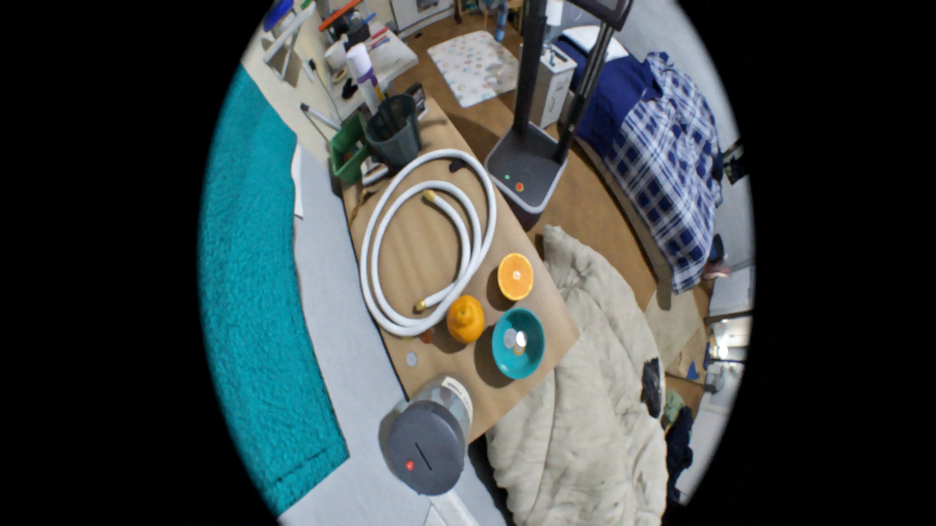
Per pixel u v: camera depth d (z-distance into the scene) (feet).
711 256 3.388
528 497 0.985
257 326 0.167
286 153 0.383
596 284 2.610
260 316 0.179
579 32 3.158
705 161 2.446
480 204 1.340
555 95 3.863
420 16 6.472
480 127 5.035
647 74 2.699
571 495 0.896
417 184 1.408
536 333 1.059
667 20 2.032
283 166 0.366
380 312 1.203
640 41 3.296
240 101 0.173
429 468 0.529
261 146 0.268
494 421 1.022
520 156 3.771
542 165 3.704
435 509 0.684
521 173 3.673
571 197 4.423
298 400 0.185
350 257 1.305
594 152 4.276
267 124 0.285
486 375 1.091
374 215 1.320
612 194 4.413
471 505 0.960
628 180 3.521
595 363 1.453
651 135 2.649
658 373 2.068
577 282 2.933
